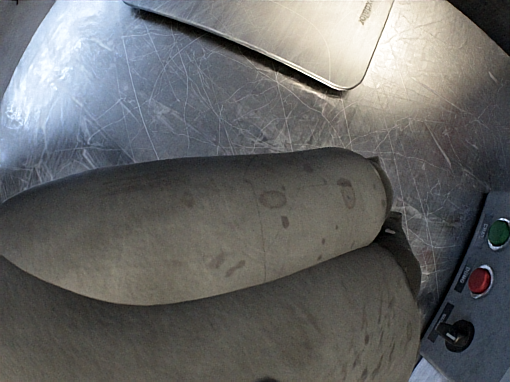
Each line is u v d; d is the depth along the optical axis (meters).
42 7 0.918
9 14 0.888
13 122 0.217
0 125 0.215
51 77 0.219
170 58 0.230
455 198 0.258
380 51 0.245
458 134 0.256
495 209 0.237
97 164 0.228
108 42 0.224
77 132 0.225
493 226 0.221
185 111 0.233
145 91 0.229
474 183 0.260
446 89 0.253
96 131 0.227
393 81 0.248
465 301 0.226
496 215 0.233
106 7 0.221
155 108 0.231
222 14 0.214
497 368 0.147
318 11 0.221
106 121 0.227
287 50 0.220
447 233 0.258
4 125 0.215
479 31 0.256
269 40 0.219
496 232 0.214
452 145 0.255
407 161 0.251
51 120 0.222
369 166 0.051
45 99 0.220
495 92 0.260
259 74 0.237
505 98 0.262
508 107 0.263
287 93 0.240
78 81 0.223
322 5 0.221
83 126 0.225
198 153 0.235
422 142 0.252
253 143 0.239
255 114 0.238
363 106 0.246
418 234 0.255
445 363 0.207
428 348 0.239
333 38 0.223
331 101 0.243
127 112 0.229
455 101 0.254
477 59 0.256
